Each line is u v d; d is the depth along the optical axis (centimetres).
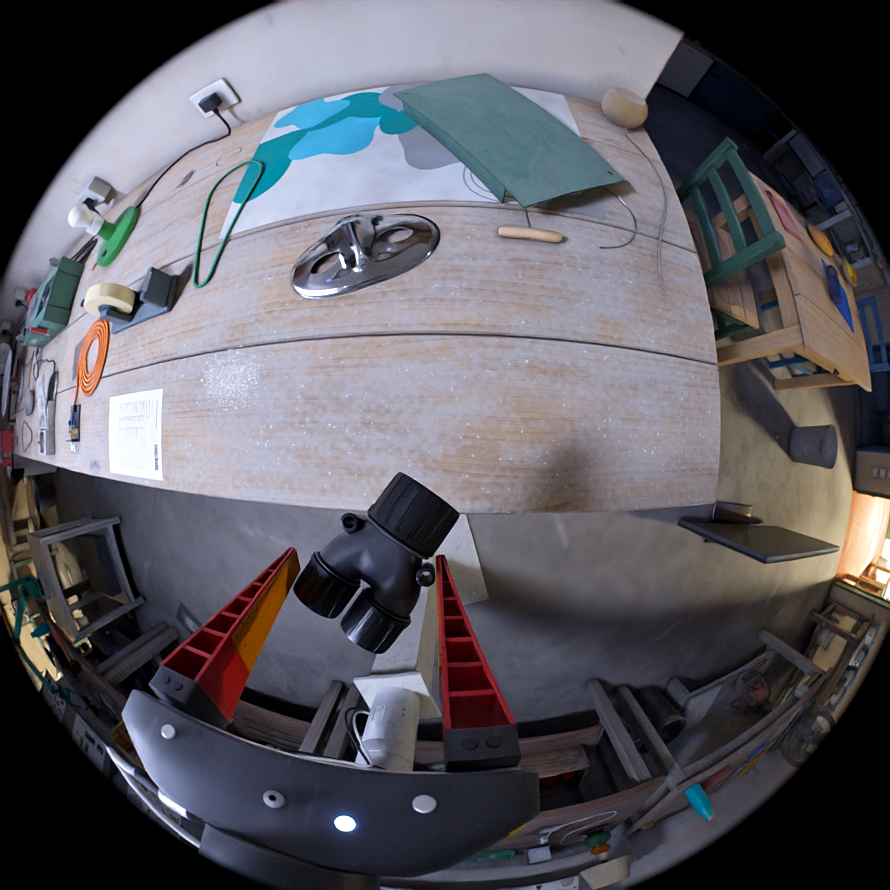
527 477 31.7
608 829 48.1
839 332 42.6
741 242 44.7
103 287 21.2
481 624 124.8
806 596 122.6
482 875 38.1
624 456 31.4
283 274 31.1
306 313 31.2
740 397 118.3
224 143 29.7
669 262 30.2
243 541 125.1
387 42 18.2
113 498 126.7
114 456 32.5
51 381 31.7
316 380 31.6
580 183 26.7
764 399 117.8
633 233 30.1
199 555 126.2
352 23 12.0
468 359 31.2
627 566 122.8
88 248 30.8
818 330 43.3
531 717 127.4
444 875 38.9
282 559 16.7
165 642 114.2
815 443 93.9
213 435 32.0
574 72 22.5
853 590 85.4
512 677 126.1
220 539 125.4
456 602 14.1
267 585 13.8
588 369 31.1
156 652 103.3
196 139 27.5
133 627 131.8
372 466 31.8
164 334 31.6
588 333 30.9
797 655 76.8
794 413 117.4
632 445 31.3
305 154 29.9
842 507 118.5
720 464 120.1
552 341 31.0
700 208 56.4
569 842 48.6
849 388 113.4
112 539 114.4
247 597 12.4
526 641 125.0
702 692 103.7
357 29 13.8
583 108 28.7
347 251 29.1
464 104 26.2
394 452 31.7
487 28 15.2
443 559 17.8
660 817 42.9
